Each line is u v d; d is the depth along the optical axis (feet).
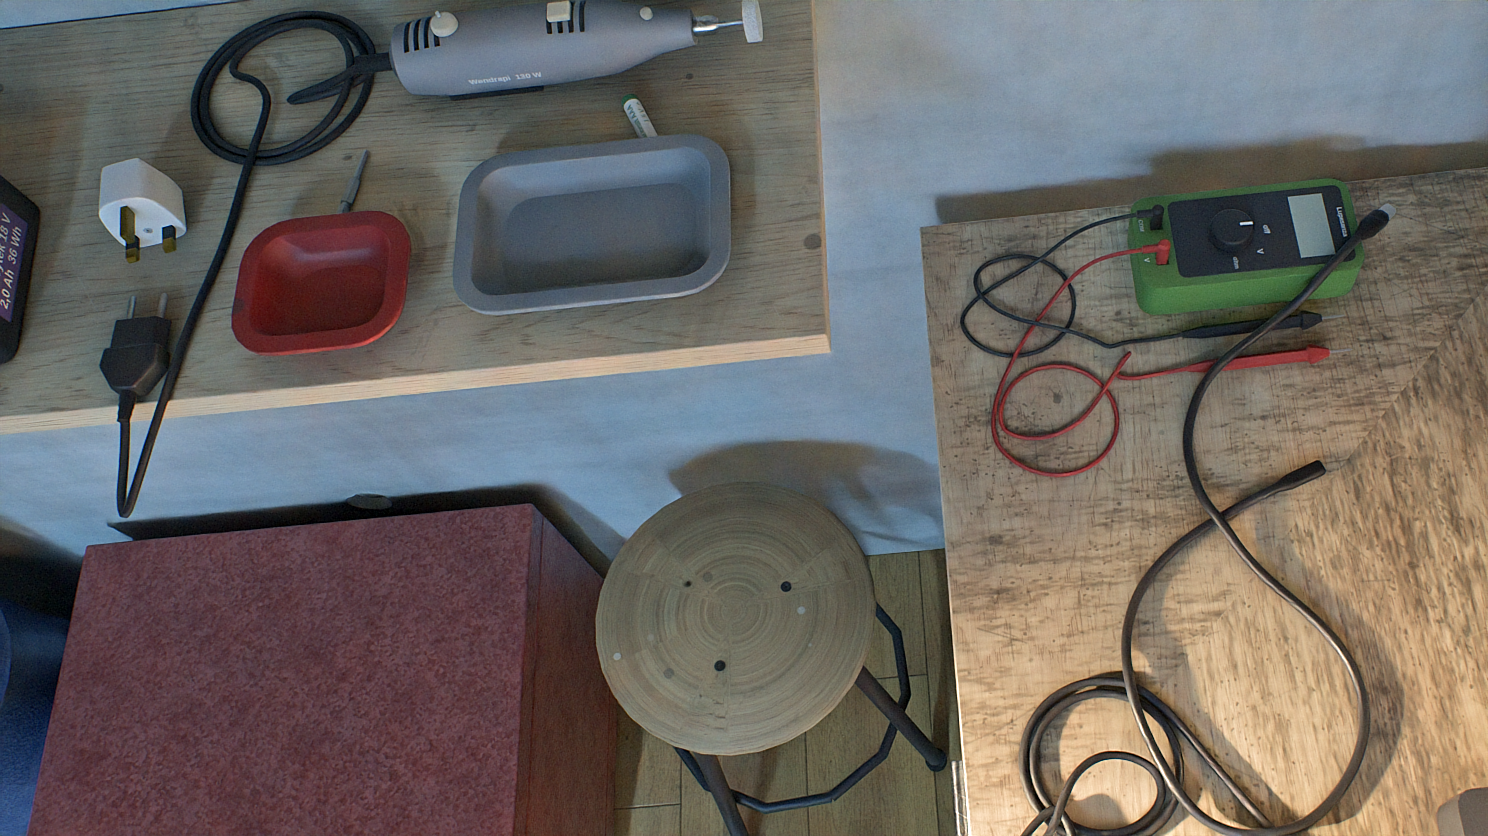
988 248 3.513
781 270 2.450
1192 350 3.336
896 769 5.897
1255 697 2.963
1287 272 3.255
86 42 2.842
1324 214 3.311
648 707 4.490
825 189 3.628
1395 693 2.940
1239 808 2.867
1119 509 3.176
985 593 3.117
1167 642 3.032
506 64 2.568
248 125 2.706
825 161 3.514
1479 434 3.176
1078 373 3.336
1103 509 3.179
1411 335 3.301
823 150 3.471
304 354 2.464
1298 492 3.155
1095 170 3.632
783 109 2.606
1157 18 3.103
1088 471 3.224
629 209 2.521
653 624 4.612
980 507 3.209
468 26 2.556
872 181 3.609
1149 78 3.296
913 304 4.220
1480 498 3.110
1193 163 3.633
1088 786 2.913
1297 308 3.359
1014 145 3.506
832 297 4.148
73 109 2.765
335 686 4.896
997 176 3.626
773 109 2.608
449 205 2.578
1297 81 3.346
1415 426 3.199
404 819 4.668
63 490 5.068
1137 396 3.296
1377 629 3.003
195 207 2.630
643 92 2.654
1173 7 3.073
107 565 5.184
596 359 2.410
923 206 3.732
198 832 4.711
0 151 2.735
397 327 2.471
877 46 3.125
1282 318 3.265
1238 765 2.904
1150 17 3.099
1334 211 3.313
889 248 3.916
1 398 2.481
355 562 5.099
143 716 4.911
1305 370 3.286
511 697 4.820
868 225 3.800
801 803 5.332
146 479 5.027
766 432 5.010
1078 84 3.299
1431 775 2.861
